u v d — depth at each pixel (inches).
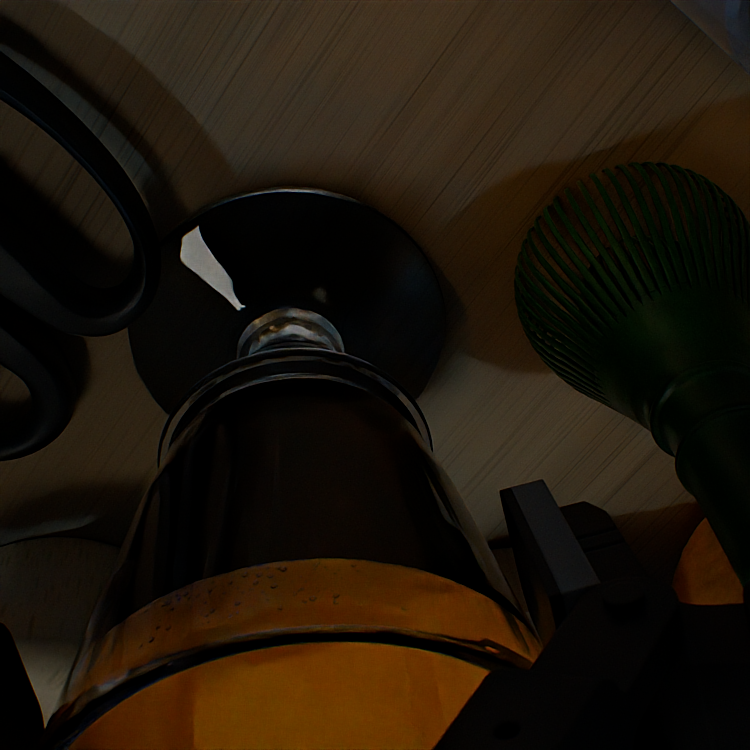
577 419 12.28
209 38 9.66
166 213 10.50
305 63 9.85
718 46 10.12
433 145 10.38
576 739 4.22
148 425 11.80
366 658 6.86
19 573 11.99
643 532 13.29
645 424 9.48
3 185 10.21
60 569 12.04
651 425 9.14
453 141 10.38
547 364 10.92
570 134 10.45
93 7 9.43
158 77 9.80
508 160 10.53
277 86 9.94
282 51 9.78
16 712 6.78
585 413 12.25
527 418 12.21
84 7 9.42
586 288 9.85
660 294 9.42
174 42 9.65
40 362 10.51
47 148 10.06
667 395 8.97
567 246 10.09
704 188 10.20
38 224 10.45
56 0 9.37
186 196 10.43
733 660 4.99
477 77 10.07
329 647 6.78
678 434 8.77
